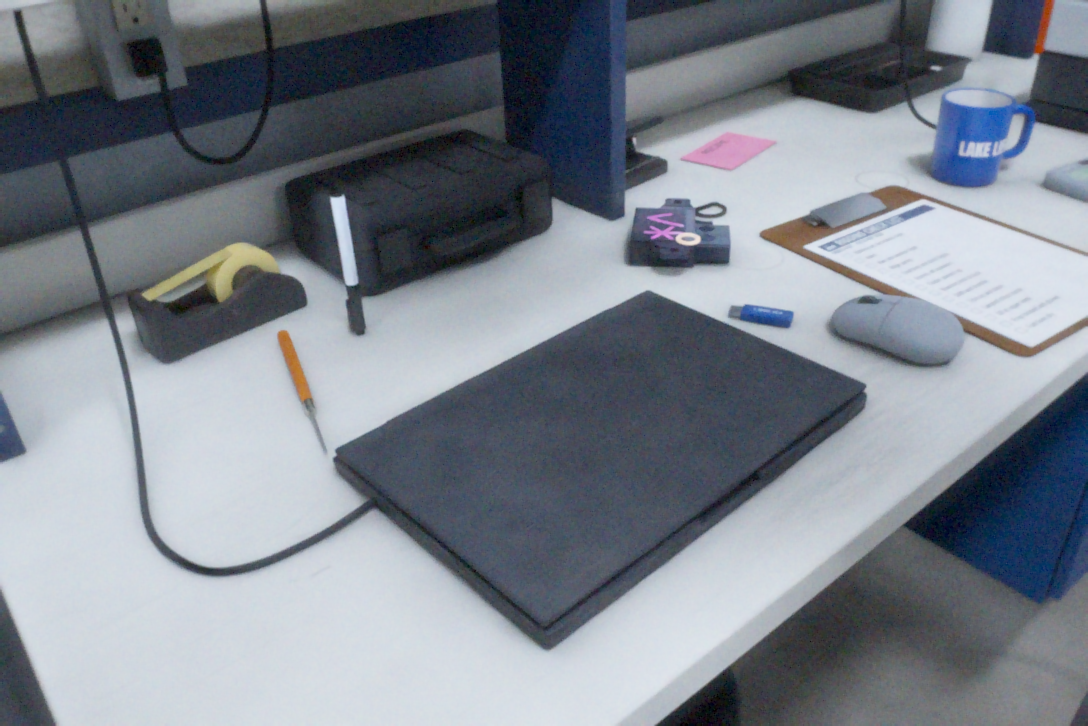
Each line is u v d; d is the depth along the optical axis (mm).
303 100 1014
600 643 528
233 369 802
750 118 1323
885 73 1426
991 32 1557
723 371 718
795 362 724
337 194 769
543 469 625
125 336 861
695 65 1339
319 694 507
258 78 972
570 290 898
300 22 977
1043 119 1247
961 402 711
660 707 509
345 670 520
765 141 1230
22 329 883
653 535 566
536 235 1011
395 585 575
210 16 915
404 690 507
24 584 589
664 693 505
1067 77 1200
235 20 932
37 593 581
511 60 1065
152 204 929
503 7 1040
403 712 494
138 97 902
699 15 1356
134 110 905
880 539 625
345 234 785
